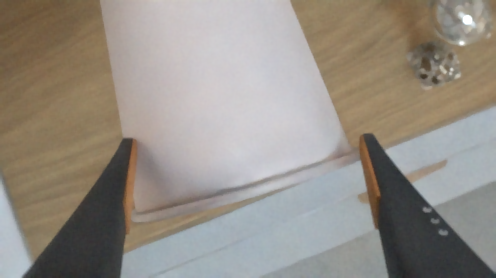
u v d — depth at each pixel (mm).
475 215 1517
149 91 337
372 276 1484
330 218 1441
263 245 1425
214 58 329
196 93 329
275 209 1078
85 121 707
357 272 1485
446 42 635
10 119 705
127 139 343
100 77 717
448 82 719
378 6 741
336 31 734
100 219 296
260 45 334
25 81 714
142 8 336
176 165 332
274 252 1423
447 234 286
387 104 718
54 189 691
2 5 731
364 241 1499
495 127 1115
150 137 338
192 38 330
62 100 711
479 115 1119
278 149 328
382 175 318
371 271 1486
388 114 716
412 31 736
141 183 346
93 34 727
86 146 701
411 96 721
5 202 648
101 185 314
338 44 731
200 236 1067
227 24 332
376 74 725
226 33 331
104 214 298
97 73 718
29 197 689
